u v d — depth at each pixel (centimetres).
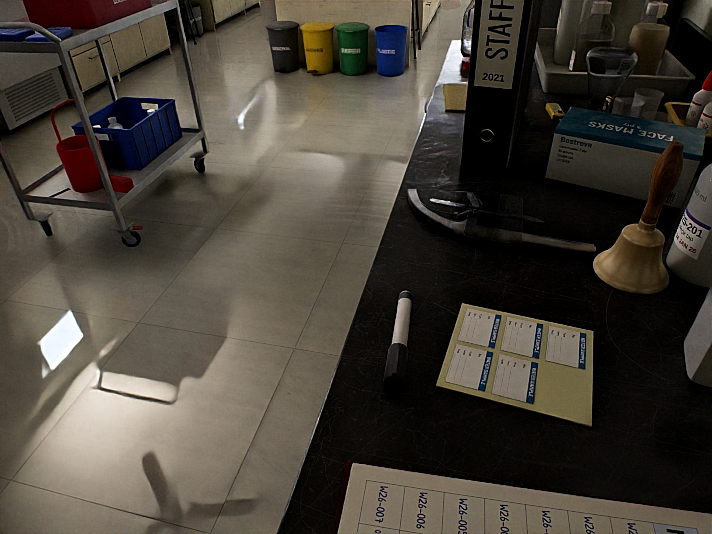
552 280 58.5
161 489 135.1
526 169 80.5
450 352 49.8
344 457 41.3
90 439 147.9
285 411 154.4
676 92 102.0
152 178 231.2
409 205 72.6
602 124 73.8
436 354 50.0
